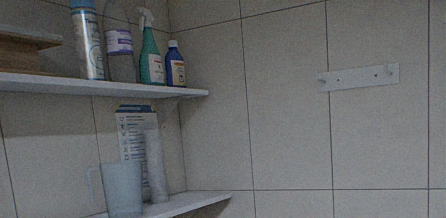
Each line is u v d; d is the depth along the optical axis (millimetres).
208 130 1675
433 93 1300
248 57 1541
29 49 1050
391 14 1307
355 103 1408
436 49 1273
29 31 1002
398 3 1293
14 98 1116
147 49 1408
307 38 1434
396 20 1305
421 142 1343
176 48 1541
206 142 1690
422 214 1385
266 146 1580
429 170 1349
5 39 997
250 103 1574
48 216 1212
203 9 1581
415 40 1293
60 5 1232
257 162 1609
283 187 1583
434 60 1281
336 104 1436
